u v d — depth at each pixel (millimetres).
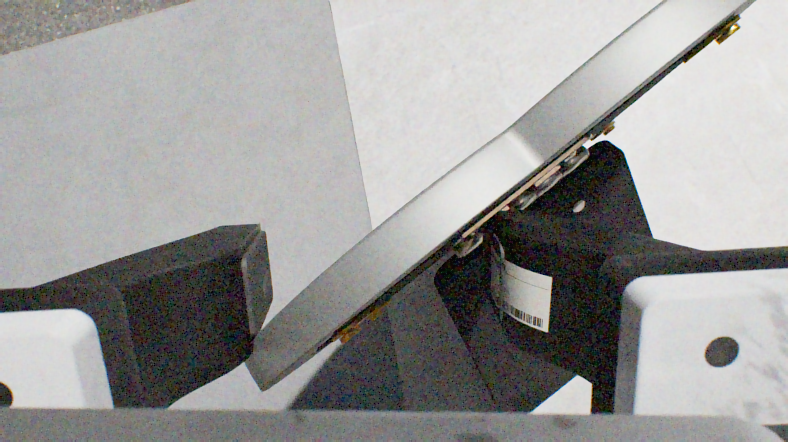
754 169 222
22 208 273
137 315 87
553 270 97
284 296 243
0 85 290
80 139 276
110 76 281
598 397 59
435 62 254
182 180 262
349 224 245
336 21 266
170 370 94
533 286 100
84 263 261
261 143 260
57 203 270
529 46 248
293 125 259
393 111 252
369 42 261
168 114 271
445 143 245
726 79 232
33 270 265
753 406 50
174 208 260
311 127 257
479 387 222
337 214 247
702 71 234
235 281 102
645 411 50
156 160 267
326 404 230
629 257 56
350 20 265
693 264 53
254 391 236
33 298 52
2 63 293
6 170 279
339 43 264
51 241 266
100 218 265
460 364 224
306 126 258
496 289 109
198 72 273
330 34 266
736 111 228
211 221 255
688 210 223
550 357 101
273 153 258
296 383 234
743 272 51
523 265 101
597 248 91
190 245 106
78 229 265
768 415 51
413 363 227
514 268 103
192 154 264
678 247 90
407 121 250
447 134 246
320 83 261
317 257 244
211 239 110
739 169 223
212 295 98
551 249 96
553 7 250
